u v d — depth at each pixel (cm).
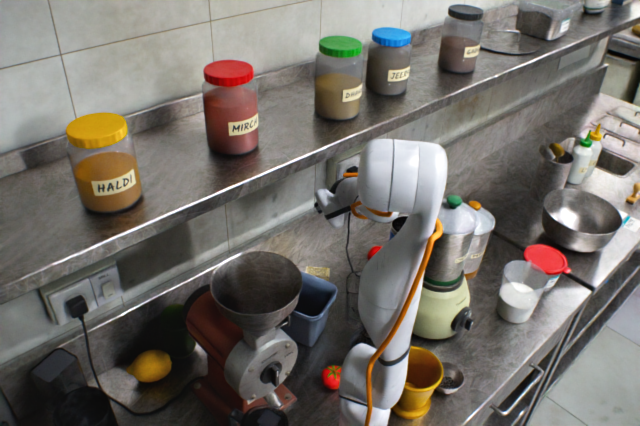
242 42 114.7
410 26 151.1
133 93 102.8
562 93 244.8
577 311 154.3
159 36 101.0
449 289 133.1
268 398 110.7
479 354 137.2
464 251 127.6
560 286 158.7
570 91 250.6
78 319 118.7
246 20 112.8
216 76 91.6
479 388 128.8
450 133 195.4
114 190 82.2
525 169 212.2
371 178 64.7
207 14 105.8
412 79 133.4
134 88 102.5
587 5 189.3
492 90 202.5
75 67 92.7
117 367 129.0
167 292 129.9
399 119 117.2
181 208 86.7
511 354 137.5
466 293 137.6
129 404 121.1
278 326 104.3
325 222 162.0
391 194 65.2
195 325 111.9
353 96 110.8
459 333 142.6
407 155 64.9
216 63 96.3
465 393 127.5
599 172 213.2
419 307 135.4
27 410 116.5
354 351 93.3
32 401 116.3
